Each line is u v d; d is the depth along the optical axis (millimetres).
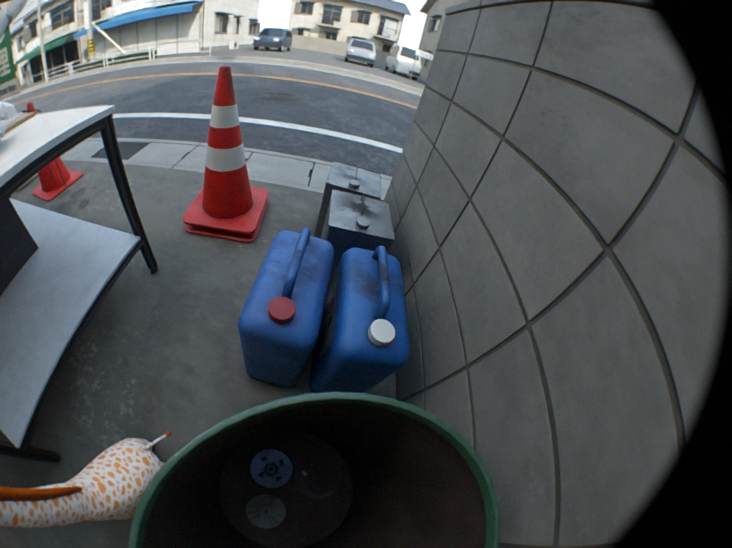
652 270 107
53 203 1233
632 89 99
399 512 306
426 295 776
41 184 1238
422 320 762
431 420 229
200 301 960
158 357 772
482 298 490
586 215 233
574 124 241
